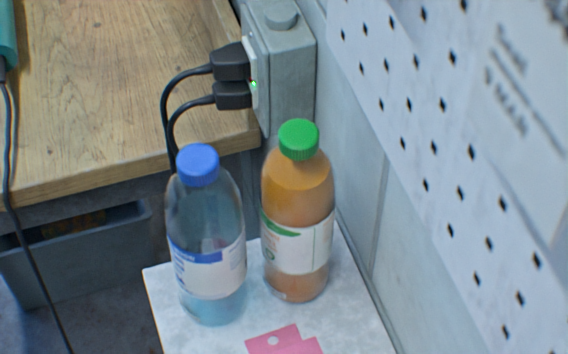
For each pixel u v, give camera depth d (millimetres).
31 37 1166
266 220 704
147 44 1157
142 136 1053
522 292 454
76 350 1638
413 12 501
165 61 1136
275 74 770
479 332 560
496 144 343
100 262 1641
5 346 1641
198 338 770
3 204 1016
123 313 1690
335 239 839
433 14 474
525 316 457
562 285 408
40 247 1528
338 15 642
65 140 1049
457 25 448
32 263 1091
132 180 1168
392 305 742
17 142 1046
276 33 762
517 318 468
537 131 307
